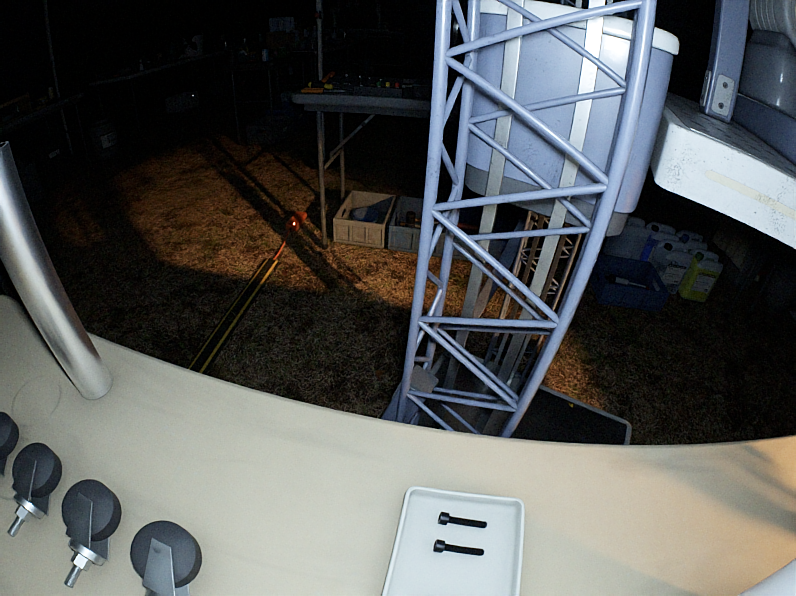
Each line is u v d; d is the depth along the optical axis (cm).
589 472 25.2
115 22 372.5
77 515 19.0
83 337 29.0
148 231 204.9
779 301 130.9
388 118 398.3
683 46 769.8
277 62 279.5
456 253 178.4
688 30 592.8
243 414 31.5
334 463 27.9
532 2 20.2
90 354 29.8
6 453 22.9
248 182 258.3
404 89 146.6
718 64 24.7
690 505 20.0
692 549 16.7
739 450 22.5
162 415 30.6
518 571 18.5
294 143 324.1
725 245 142.4
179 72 527.4
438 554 21.2
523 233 28.0
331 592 19.2
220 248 189.4
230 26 607.4
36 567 16.2
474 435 29.7
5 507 19.4
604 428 83.5
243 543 21.9
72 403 30.2
